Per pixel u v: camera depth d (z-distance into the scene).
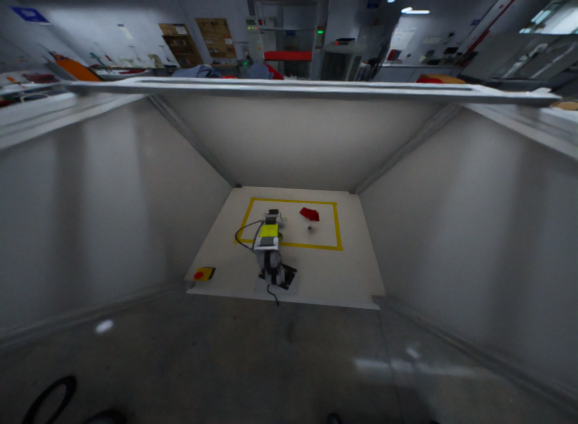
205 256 0.693
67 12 3.584
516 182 0.271
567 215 0.217
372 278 0.635
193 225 0.655
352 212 0.872
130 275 0.417
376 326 1.000
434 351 0.922
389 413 0.770
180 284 0.571
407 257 0.508
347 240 0.752
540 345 0.228
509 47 2.900
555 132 0.221
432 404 0.789
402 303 0.509
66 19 3.701
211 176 0.751
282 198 0.943
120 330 0.977
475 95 0.236
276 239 0.408
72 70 1.553
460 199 0.362
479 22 6.715
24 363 0.877
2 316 0.235
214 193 0.794
